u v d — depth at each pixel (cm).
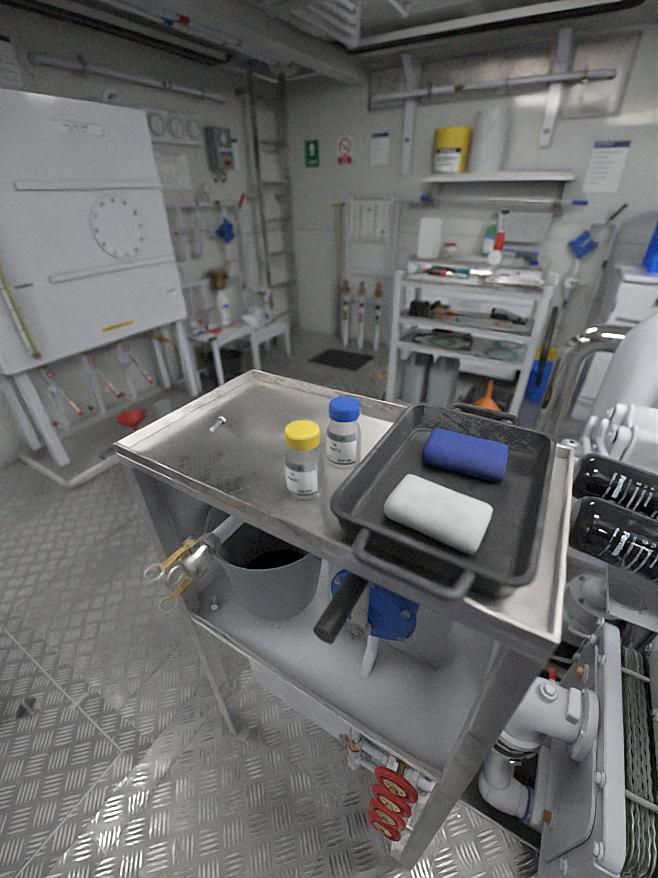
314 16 177.6
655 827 59.2
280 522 41.0
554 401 174.6
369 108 295.6
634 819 60.2
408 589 35.4
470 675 65.6
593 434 156.2
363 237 345.6
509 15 188.7
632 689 76.4
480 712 39.1
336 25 182.5
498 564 37.0
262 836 91.6
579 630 105.4
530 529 38.1
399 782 56.5
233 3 177.5
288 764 104.0
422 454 49.8
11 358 175.2
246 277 357.0
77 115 170.5
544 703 76.3
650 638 91.0
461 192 293.1
